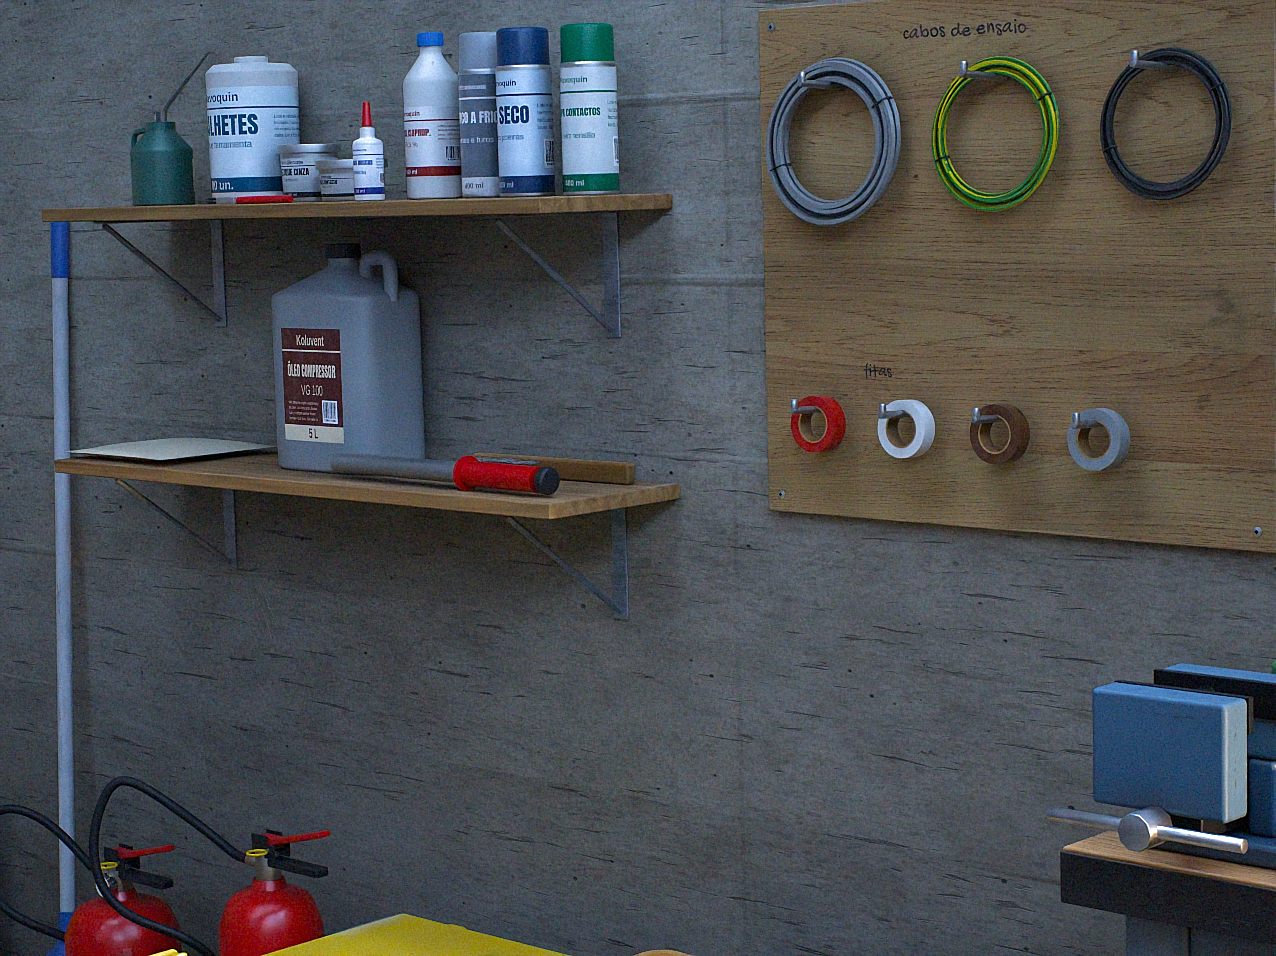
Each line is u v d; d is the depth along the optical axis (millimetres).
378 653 3480
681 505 3082
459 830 3404
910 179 2785
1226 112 2496
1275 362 2512
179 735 3798
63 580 3888
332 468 3232
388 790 3493
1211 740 1715
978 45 2709
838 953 2984
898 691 2888
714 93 2984
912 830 2894
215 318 3625
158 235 3716
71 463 3536
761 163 2947
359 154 3141
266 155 3382
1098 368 2648
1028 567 2753
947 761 2851
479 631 3341
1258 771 1791
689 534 3077
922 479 2813
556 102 3156
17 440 4007
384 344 3253
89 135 3805
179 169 3518
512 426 3263
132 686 3865
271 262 3551
